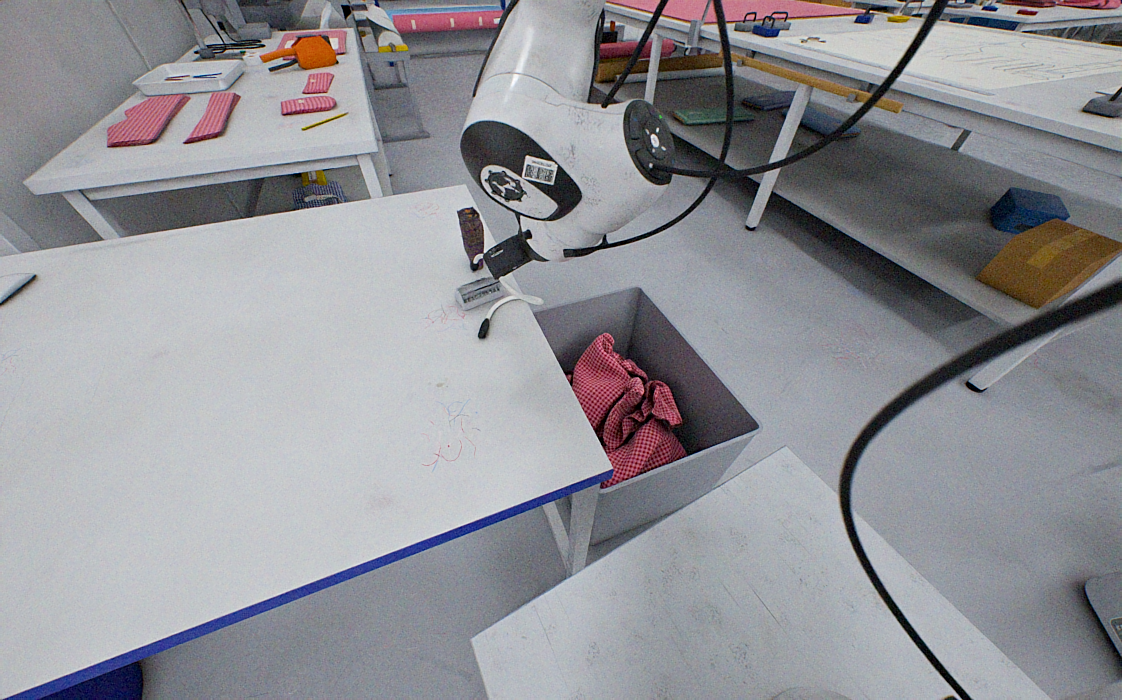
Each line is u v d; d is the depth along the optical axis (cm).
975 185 223.5
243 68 162.2
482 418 55.6
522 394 58.5
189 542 44.1
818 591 38.9
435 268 80.6
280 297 73.9
